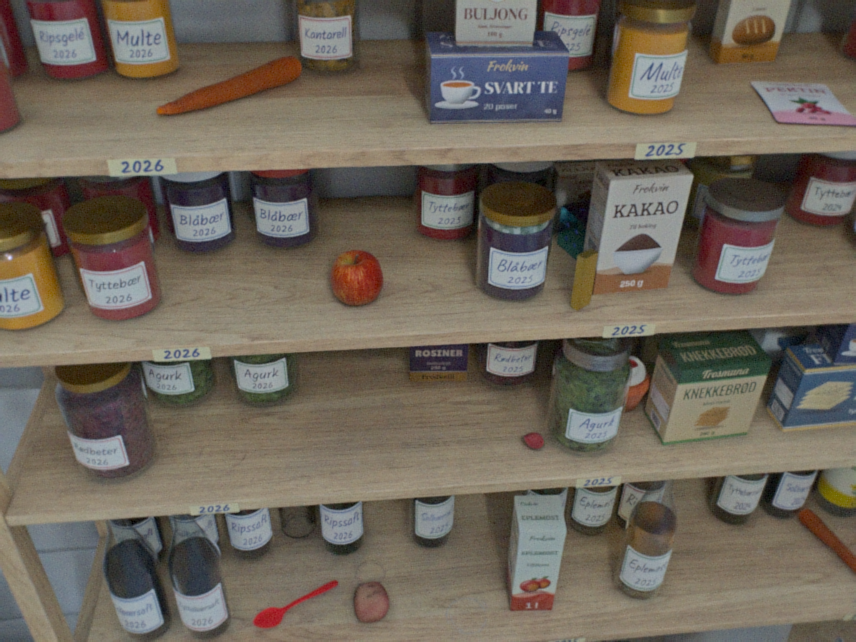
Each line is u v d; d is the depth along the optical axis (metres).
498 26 0.781
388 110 0.845
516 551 1.253
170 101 0.855
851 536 1.467
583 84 0.914
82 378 0.966
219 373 1.229
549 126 0.819
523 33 0.786
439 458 1.096
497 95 0.804
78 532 1.512
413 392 1.202
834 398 1.121
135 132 0.791
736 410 1.105
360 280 0.913
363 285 0.916
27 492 1.037
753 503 1.448
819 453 1.115
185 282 0.977
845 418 1.149
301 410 1.167
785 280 1.002
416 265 1.016
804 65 0.977
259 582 1.369
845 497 1.467
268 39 1.020
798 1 1.066
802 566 1.413
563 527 1.220
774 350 1.244
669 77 0.815
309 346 0.898
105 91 0.874
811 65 0.978
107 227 0.851
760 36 0.962
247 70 0.933
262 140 0.781
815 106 0.855
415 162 0.781
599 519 1.422
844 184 1.064
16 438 1.362
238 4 0.992
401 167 1.143
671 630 1.317
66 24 0.857
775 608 1.345
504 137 0.795
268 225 1.016
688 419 1.099
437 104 0.805
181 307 0.936
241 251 1.036
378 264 0.936
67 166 0.747
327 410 1.168
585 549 1.434
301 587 1.363
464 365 1.207
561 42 0.805
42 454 1.090
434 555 1.419
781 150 0.816
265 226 1.020
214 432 1.129
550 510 1.246
